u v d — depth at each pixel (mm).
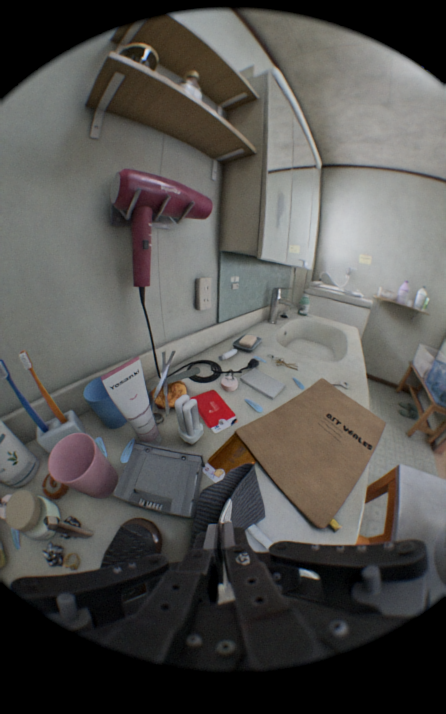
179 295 412
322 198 1291
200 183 322
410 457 677
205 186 337
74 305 218
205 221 388
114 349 308
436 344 1007
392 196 850
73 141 90
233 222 403
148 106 107
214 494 159
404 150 429
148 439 214
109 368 298
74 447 145
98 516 111
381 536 231
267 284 785
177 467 171
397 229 964
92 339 263
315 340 927
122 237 247
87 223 185
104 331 280
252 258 608
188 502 133
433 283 896
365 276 1349
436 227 686
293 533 122
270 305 808
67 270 189
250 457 228
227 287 543
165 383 318
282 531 126
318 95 314
